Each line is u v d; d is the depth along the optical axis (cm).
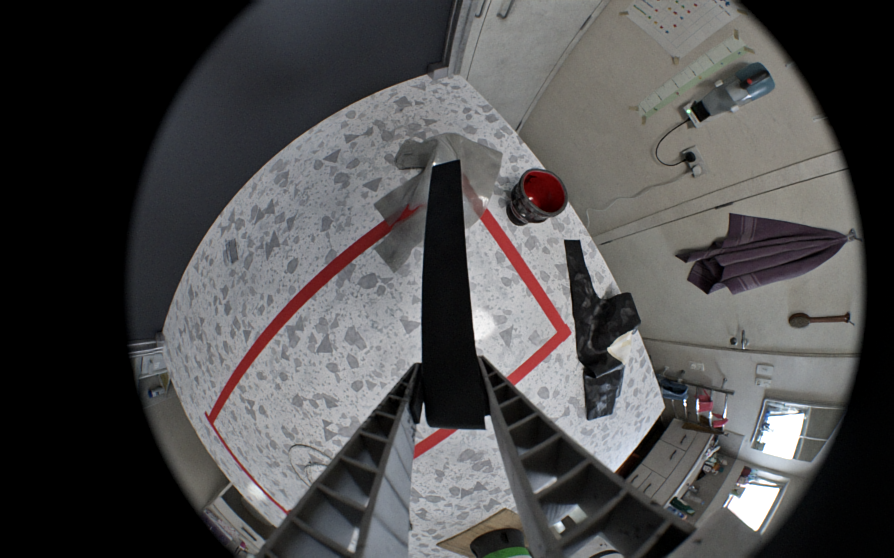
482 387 6.9
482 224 39.4
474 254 38.7
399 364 33.7
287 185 28.2
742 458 62.1
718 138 38.7
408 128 36.2
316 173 30.4
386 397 5.8
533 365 40.5
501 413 5.0
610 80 58.9
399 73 32.6
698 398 95.2
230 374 20.9
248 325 24.4
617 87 59.2
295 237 29.0
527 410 5.3
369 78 28.7
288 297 28.2
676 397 111.5
